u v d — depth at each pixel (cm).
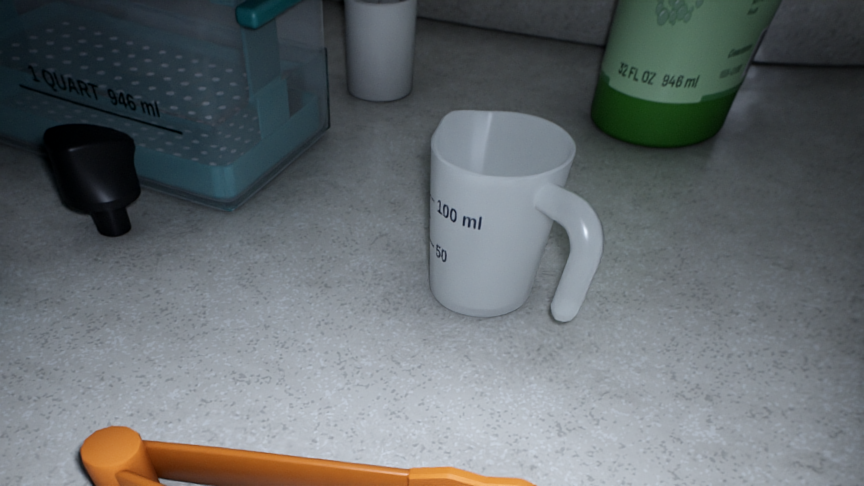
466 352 31.5
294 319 33.0
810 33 49.9
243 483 25.2
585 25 54.5
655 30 40.1
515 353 31.4
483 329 32.6
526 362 31.0
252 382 30.1
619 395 29.6
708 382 30.1
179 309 33.4
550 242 37.4
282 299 34.0
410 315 33.3
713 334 32.2
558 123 46.7
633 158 43.4
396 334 32.3
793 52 50.7
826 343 31.7
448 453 27.4
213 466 24.7
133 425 28.3
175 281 34.9
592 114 46.3
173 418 28.5
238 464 24.4
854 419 28.6
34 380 30.0
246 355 31.2
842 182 40.9
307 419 28.6
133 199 35.8
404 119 47.1
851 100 47.2
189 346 31.6
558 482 26.4
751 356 31.2
